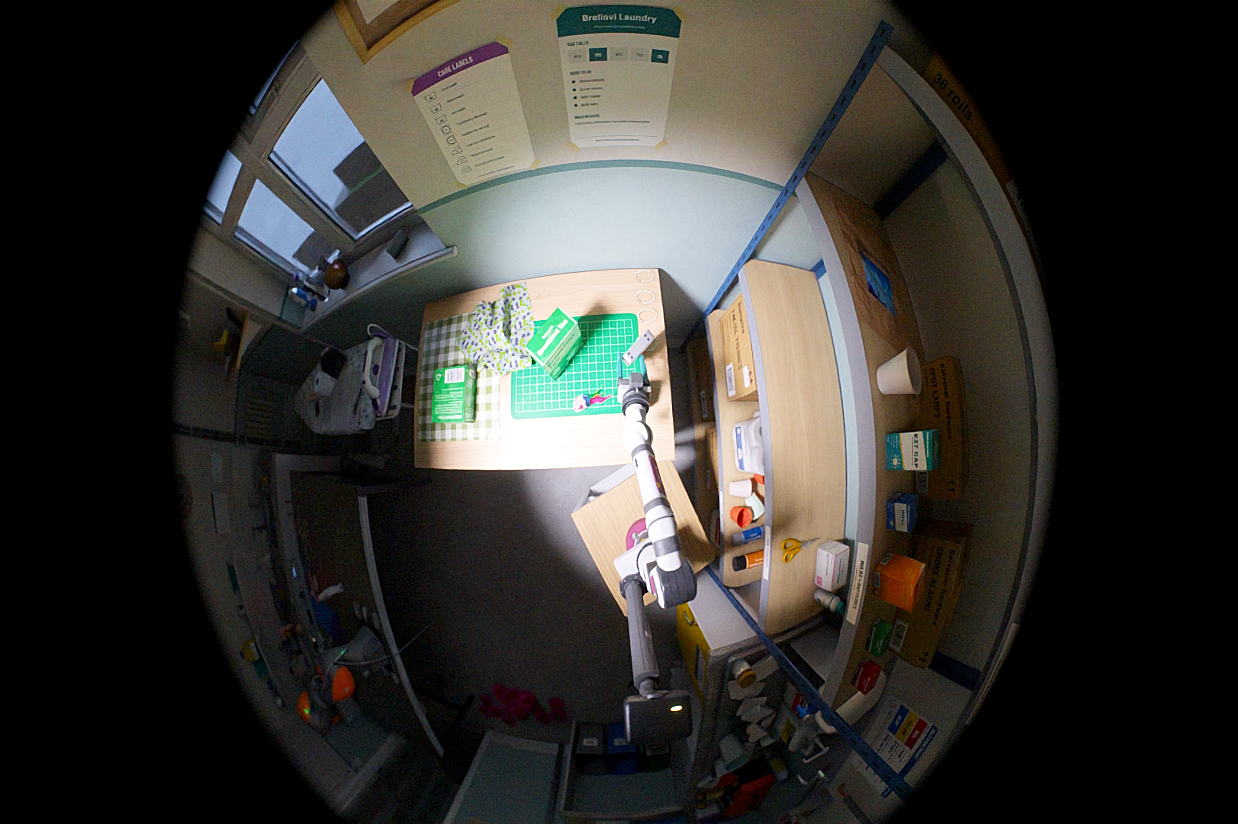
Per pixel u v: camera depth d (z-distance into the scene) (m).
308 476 0.858
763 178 0.476
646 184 0.547
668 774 0.983
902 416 0.323
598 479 1.630
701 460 1.499
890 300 0.353
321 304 0.636
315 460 1.235
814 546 0.675
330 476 1.409
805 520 0.686
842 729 0.171
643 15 0.156
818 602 0.647
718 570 1.328
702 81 0.271
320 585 0.766
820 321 0.766
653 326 0.855
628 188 0.560
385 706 0.672
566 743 1.338
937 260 0.230
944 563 0.163
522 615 1.511
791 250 0.732
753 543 1.060
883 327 0.343
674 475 0.966
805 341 0.755
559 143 0.415
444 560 1.541
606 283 0.872
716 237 0.733
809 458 0.710
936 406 0.242
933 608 0.151
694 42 0.195
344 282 0.616
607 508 0.951
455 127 0.303
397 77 0.134
